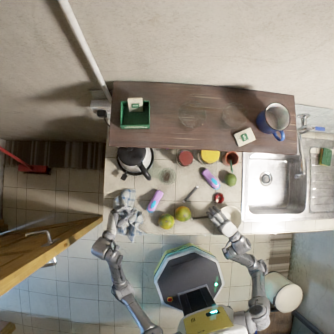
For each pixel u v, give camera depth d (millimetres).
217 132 824
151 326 1070
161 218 1238
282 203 1510
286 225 1320
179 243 2159
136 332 2067
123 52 630
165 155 1316
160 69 733
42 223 2106
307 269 1877
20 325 2001
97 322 2055
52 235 1405
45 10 432
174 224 1290
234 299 2140
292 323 1924
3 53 588
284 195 1514
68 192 2145
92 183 2161
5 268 691
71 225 1811
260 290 1180
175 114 822
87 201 2146
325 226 1333
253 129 832
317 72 652
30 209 2110
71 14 421
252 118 835
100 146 2190
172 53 632
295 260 2091
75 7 433
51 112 1215
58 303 2050
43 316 2028
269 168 1523
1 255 976
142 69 736
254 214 1315
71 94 955
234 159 1312
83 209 2139
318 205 1344
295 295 1769
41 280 2060
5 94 918
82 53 629
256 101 841
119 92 818
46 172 2044
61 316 2040
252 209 1485
